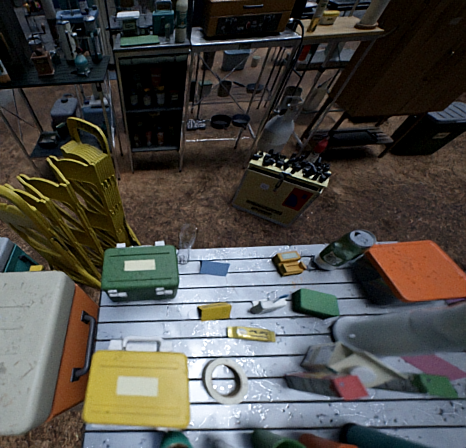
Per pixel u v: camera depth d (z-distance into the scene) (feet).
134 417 0.937
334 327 1.348
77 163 2.690
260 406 1.182
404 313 1.020
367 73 4.447
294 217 4.613
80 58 3.890
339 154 6.287
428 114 5.356
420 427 1.116
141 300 1.548
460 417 1.117
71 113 6.885
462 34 3.641
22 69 4.236
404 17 3.772
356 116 5.075
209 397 1.215
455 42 3.732
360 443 0.983
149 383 1.003
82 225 3.160
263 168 4.213
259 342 1.358
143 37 3.972
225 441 1.110
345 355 1.039
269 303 1.309
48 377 1.201
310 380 1.035
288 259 1.569
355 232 1.328
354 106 4.756
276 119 5.421
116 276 1.319
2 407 1.054
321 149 5.293
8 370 1.143
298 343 1.344
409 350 0.996
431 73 4.133
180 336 1.402
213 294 1.547
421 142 5.731
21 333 1.245
